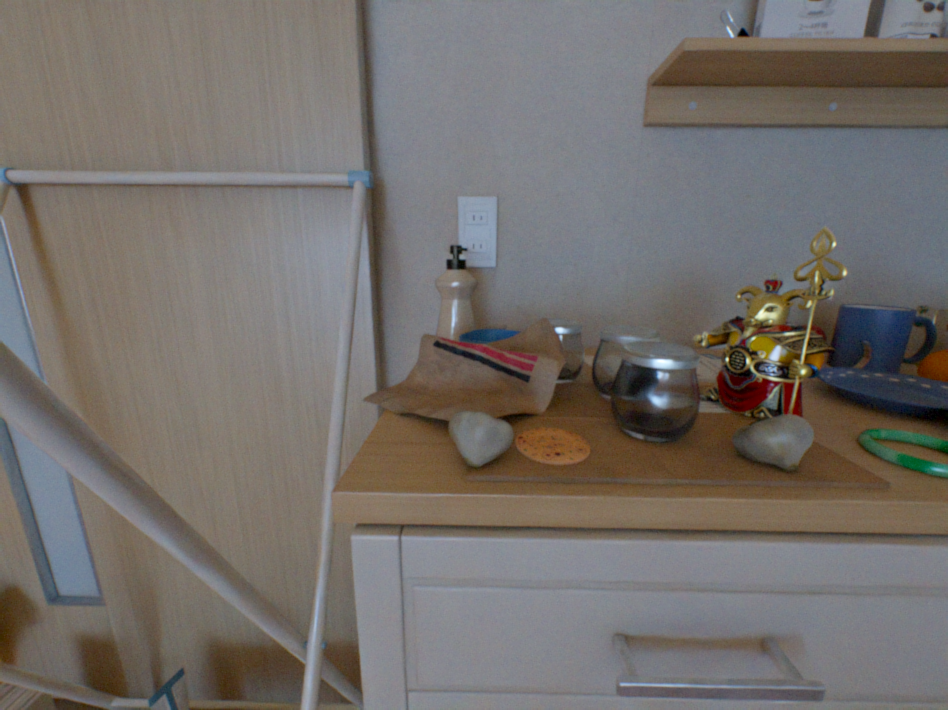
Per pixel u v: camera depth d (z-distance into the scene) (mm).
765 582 255
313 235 615
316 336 654
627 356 316
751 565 252
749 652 269
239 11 544
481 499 251
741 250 657
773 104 590
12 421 170
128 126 581
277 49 554
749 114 594
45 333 659
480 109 612
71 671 839
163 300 643
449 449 310
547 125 616
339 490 253
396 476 271
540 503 251
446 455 300
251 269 629
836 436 341
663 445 311
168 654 824
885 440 334
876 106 589
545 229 653
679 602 260
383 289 681
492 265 663
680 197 638
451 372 438
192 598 788
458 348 429
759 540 251
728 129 614
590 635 268
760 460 276
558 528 261
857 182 629
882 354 518
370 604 264
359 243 550
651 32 584
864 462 297
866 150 618
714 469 276
